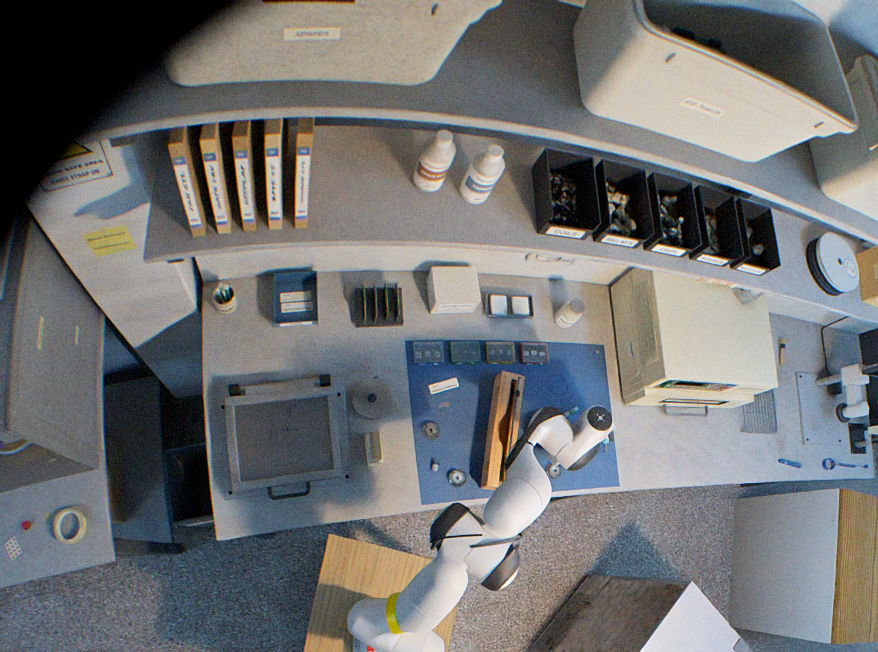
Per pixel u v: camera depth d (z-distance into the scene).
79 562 0.987
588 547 2.718
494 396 1.491
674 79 0.487
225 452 1.153
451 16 0.335
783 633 2.849
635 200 0.999
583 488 1.692
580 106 0.562
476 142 0.838
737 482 2.011
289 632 2.046
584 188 0.936
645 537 2.882
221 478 1.167
